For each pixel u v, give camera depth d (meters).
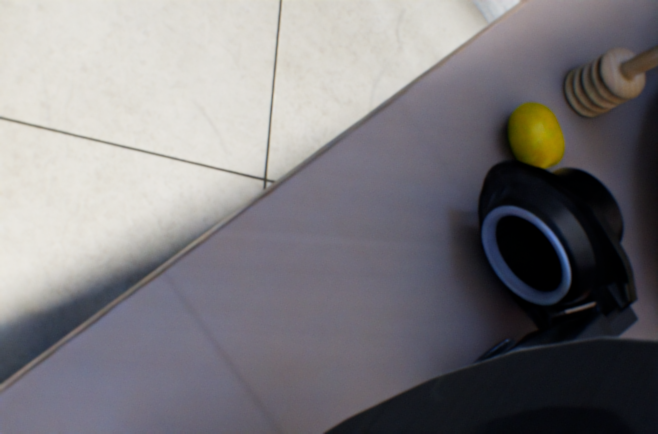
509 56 0.559
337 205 0.507
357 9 1.645
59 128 1.445
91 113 1.465
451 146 0.536
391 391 0.498
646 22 0.597
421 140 0.530
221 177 1.514
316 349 0.489
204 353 0.471
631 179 0.571
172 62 1.521
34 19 1.462
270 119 1.560
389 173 0.520
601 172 0.565
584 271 0.487
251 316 0.482
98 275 1.426
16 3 1.458
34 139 1.430
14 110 1.428
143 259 1.451
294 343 0.486
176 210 1.481
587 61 0.576
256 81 1.562
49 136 1.438
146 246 1.456
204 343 0.472
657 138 0.583
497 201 0.499
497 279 0.530
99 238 1.436
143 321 0.464
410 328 0.508
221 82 1.542
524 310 0.529
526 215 0.487
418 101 0.534
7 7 1.452
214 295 0.477
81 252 1.423
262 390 0.477
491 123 0.547
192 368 0.467
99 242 1.435
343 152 0.514
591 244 0.483
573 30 0.577
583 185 0.499
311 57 1.601
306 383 0.485
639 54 0.539
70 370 0.449
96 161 1.455
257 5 1.586
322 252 0.500
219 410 0.468
